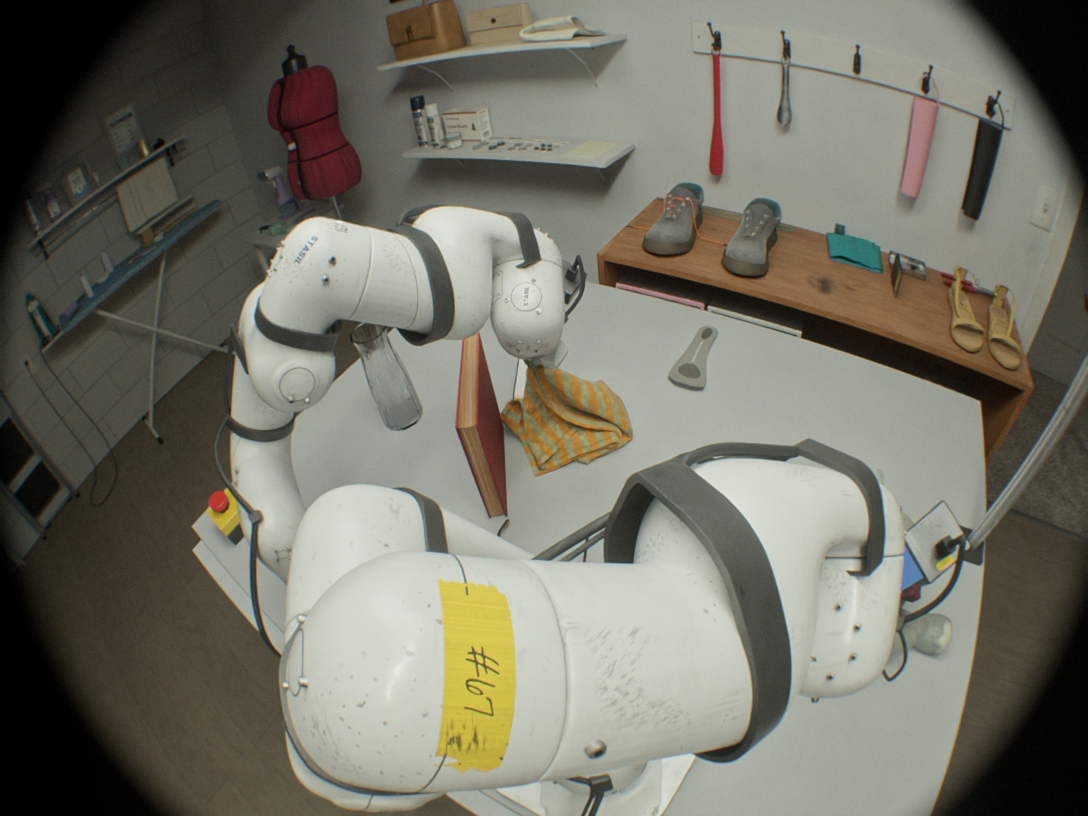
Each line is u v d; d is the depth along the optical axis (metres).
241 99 2.128
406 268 0.391
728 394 0.903
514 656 0.118
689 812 0.430
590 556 0.709
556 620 0.132
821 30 0.853
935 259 1.056
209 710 1.199
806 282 1.044
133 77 1.610
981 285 1.001
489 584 0.134
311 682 0.109
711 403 0.892
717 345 1.003
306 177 1.594
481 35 1.216
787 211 1.249
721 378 0.934
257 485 0.475
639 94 1.246
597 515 0.757
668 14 1.031
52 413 1.801
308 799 1.015
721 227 1.258
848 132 0.998
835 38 0.847
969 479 0.678
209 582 1.584
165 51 1.702
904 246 1.096
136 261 1.861
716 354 0.984
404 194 2.015
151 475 2.035
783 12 0.873
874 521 0.196
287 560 0.465
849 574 0.208
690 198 1.166
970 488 0.665
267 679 1.308
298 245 0.338
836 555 0.215
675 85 1.173
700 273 1.101
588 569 0.160
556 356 0.630
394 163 1.918
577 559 0.708
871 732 0.446
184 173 2.196
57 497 1.880
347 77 1.701
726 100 1.129
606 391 0.835
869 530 0.196
